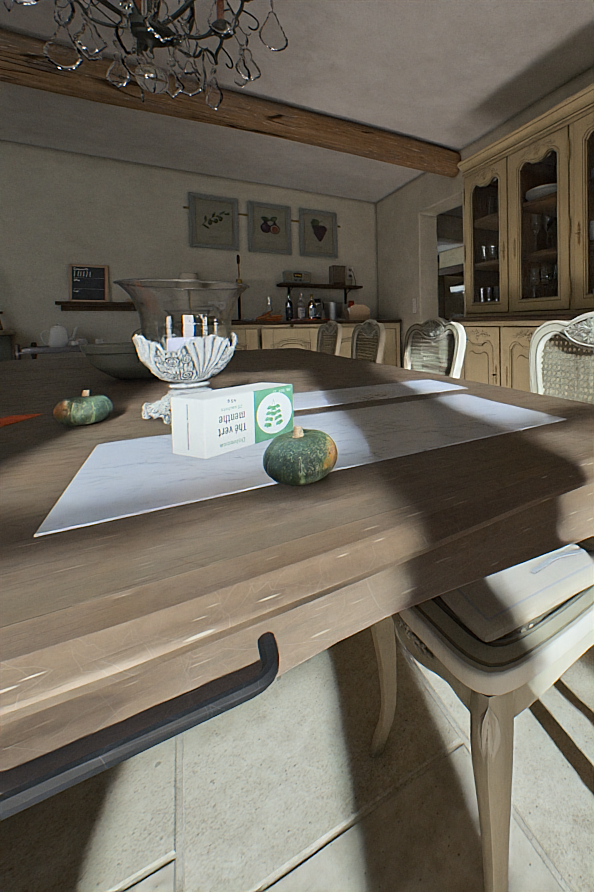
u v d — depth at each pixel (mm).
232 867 702
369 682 1060
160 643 237
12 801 217
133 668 228
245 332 3724
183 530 344
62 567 293
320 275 4808
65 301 3485
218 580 276
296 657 336
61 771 230
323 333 2849
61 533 341
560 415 743
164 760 876
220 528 346
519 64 2430
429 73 2507
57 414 691
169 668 289
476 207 2969
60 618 242
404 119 3070
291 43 2223
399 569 393
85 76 2243
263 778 839
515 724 944
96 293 3633
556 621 641
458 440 587
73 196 3579
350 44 2237
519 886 673
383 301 5088
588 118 1990
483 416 734
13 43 2076
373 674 1084
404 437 606
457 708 985
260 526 349
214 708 269
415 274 4381
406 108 2913
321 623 350
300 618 340
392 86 2640
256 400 582
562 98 2663
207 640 250
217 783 831
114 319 3747
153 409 749
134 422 731
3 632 231
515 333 2357
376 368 1556
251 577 279
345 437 610
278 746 902
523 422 687
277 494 414
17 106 2821
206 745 906
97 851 726
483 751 535
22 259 3405
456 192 3699
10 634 230
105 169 3698
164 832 752
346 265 4986
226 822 765
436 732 928
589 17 2060
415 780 831
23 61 2107
